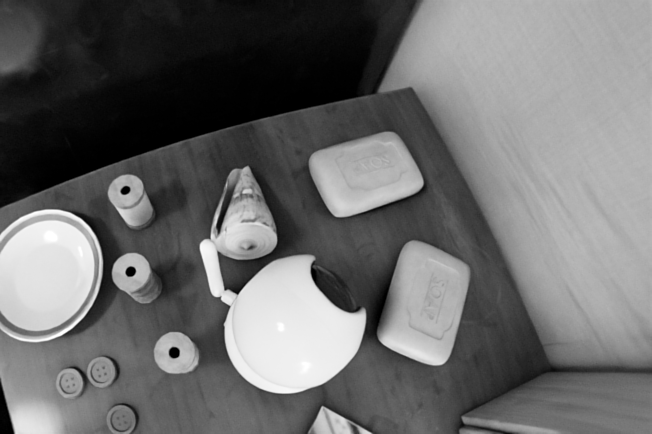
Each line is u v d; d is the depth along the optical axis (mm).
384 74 353
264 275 171
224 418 251
